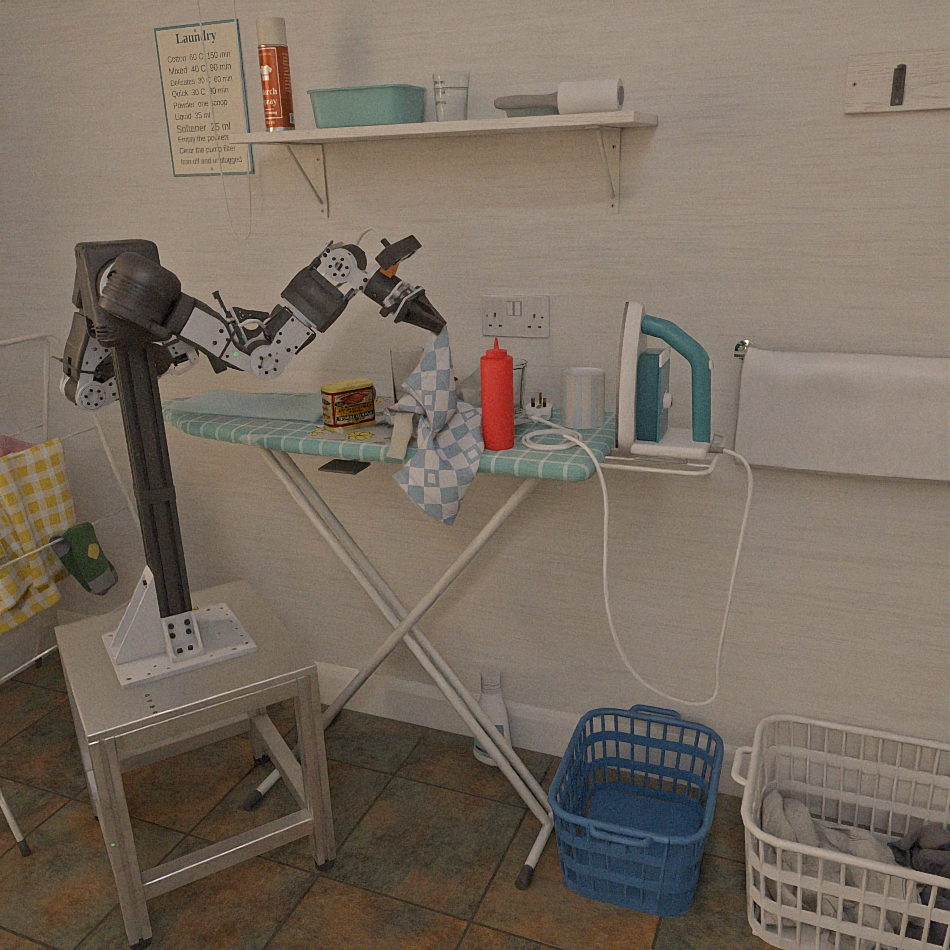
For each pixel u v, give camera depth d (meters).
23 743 2.238
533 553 1.985
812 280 1.586
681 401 1.746
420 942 1.619
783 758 1.900
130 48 1.975
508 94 1.688
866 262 1.543
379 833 1.890
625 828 1.600
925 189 1.475
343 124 1.666
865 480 1.659
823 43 1.465
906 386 1.508
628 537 1.883
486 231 1.791
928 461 1.533
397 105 1.622
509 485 1.954
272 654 1.689
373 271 1.470
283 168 1.922
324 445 1.601
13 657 2.541
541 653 2.061
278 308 1.482
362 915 1.682
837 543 1.716
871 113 1.470
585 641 2.005
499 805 1.961
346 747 2.178
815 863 1.692
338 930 1.651
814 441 1.602
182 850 1.862
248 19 1.844
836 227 1.544
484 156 1.744
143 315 1.363
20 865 1.836
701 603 1.866
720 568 1.825
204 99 1.938
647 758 1.948
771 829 1.754
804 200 1.550
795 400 1.586
